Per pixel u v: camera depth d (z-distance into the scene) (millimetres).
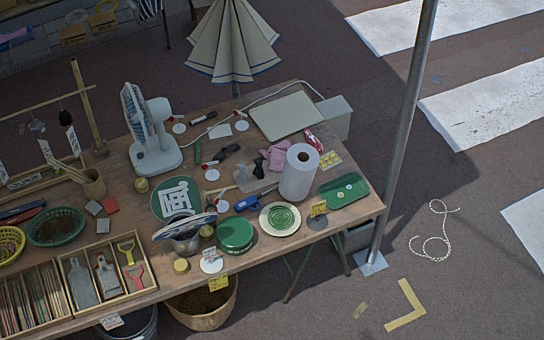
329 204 2449
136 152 2584
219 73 2524
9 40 3686
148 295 2217
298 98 2799
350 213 2426
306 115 2734
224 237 2280
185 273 2266
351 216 2417
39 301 2189
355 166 2569
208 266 2281
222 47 2477
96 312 2171
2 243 2352
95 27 3784
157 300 2219
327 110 2858
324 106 2874
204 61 2589
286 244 2345
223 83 2577
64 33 3730
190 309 2907
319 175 2543
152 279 2219
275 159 2562
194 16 4216
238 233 2289
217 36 2509
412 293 2936
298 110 2753
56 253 2326
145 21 3911
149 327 2556
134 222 2415
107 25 3811
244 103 2799
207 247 2342
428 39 1895
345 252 3054
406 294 2934
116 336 2741
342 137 2991
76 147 2370
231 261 2303
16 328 2111
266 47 2535
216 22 2455
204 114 2762
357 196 2470
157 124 2451
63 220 2374
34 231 2362
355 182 2511
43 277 2253
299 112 2745
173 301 2860
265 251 2328
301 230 2382
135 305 2182
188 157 2612
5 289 2217
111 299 2200
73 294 2194
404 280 2983
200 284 2260
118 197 2490
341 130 2944
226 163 2589
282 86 2863
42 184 2499
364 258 3063
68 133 2285
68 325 2136
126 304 2193
